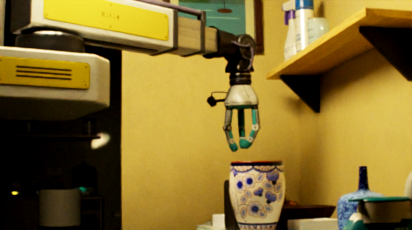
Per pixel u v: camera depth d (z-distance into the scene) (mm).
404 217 734
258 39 1973
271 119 1972
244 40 1505
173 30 1333
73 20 1160
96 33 1196
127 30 1247
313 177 1848
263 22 2004
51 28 1134
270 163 1138
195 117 1927
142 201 1867
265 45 1996
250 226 1142
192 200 1896
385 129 1367
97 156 5439
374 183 1421
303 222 1158
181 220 1883
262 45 1994
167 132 1905
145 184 1875
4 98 997
